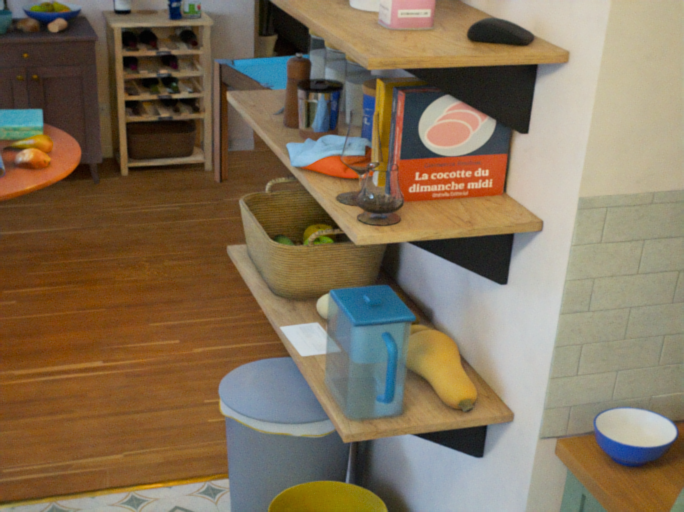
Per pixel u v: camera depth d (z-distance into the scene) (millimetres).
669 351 2038
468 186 2021
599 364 2007
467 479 2400
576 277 1897
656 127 1798
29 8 5342
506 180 2060
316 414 2752
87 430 3500
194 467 3336
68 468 3310
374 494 2743
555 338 1954
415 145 1951
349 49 1779
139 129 5821
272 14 8654
